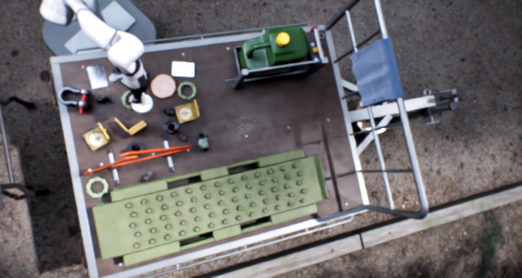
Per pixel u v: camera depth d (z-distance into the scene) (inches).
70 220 75.44
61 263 74.23
